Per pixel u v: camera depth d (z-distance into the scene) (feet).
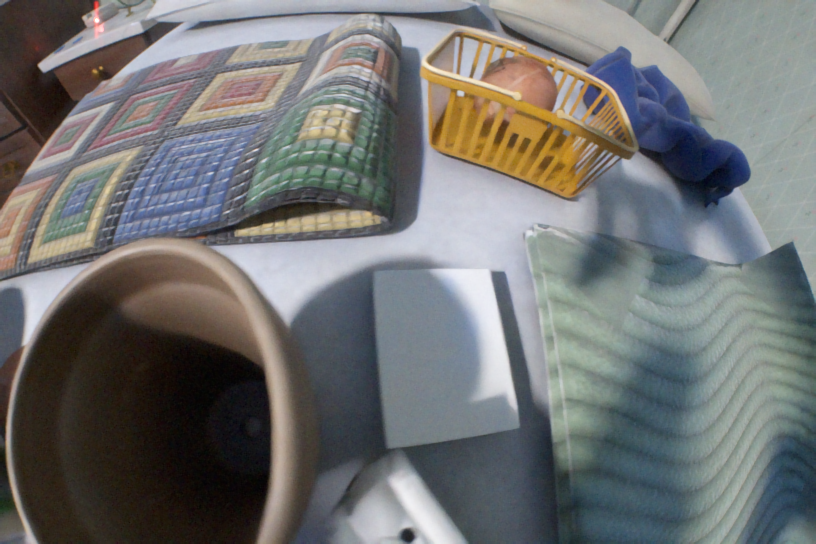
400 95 0.837
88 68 0.881
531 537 0.473
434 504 0.238
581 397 0.498
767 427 0.602
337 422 0.479
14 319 0.333
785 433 0.590
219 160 0.520
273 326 0.199
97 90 0.544
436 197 0.685
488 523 0.471
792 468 0.543
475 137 0.628
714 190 1.116
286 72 0.689
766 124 1.196
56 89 0.869
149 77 0.602
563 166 0.823
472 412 0.455
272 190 0.457
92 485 0.171
